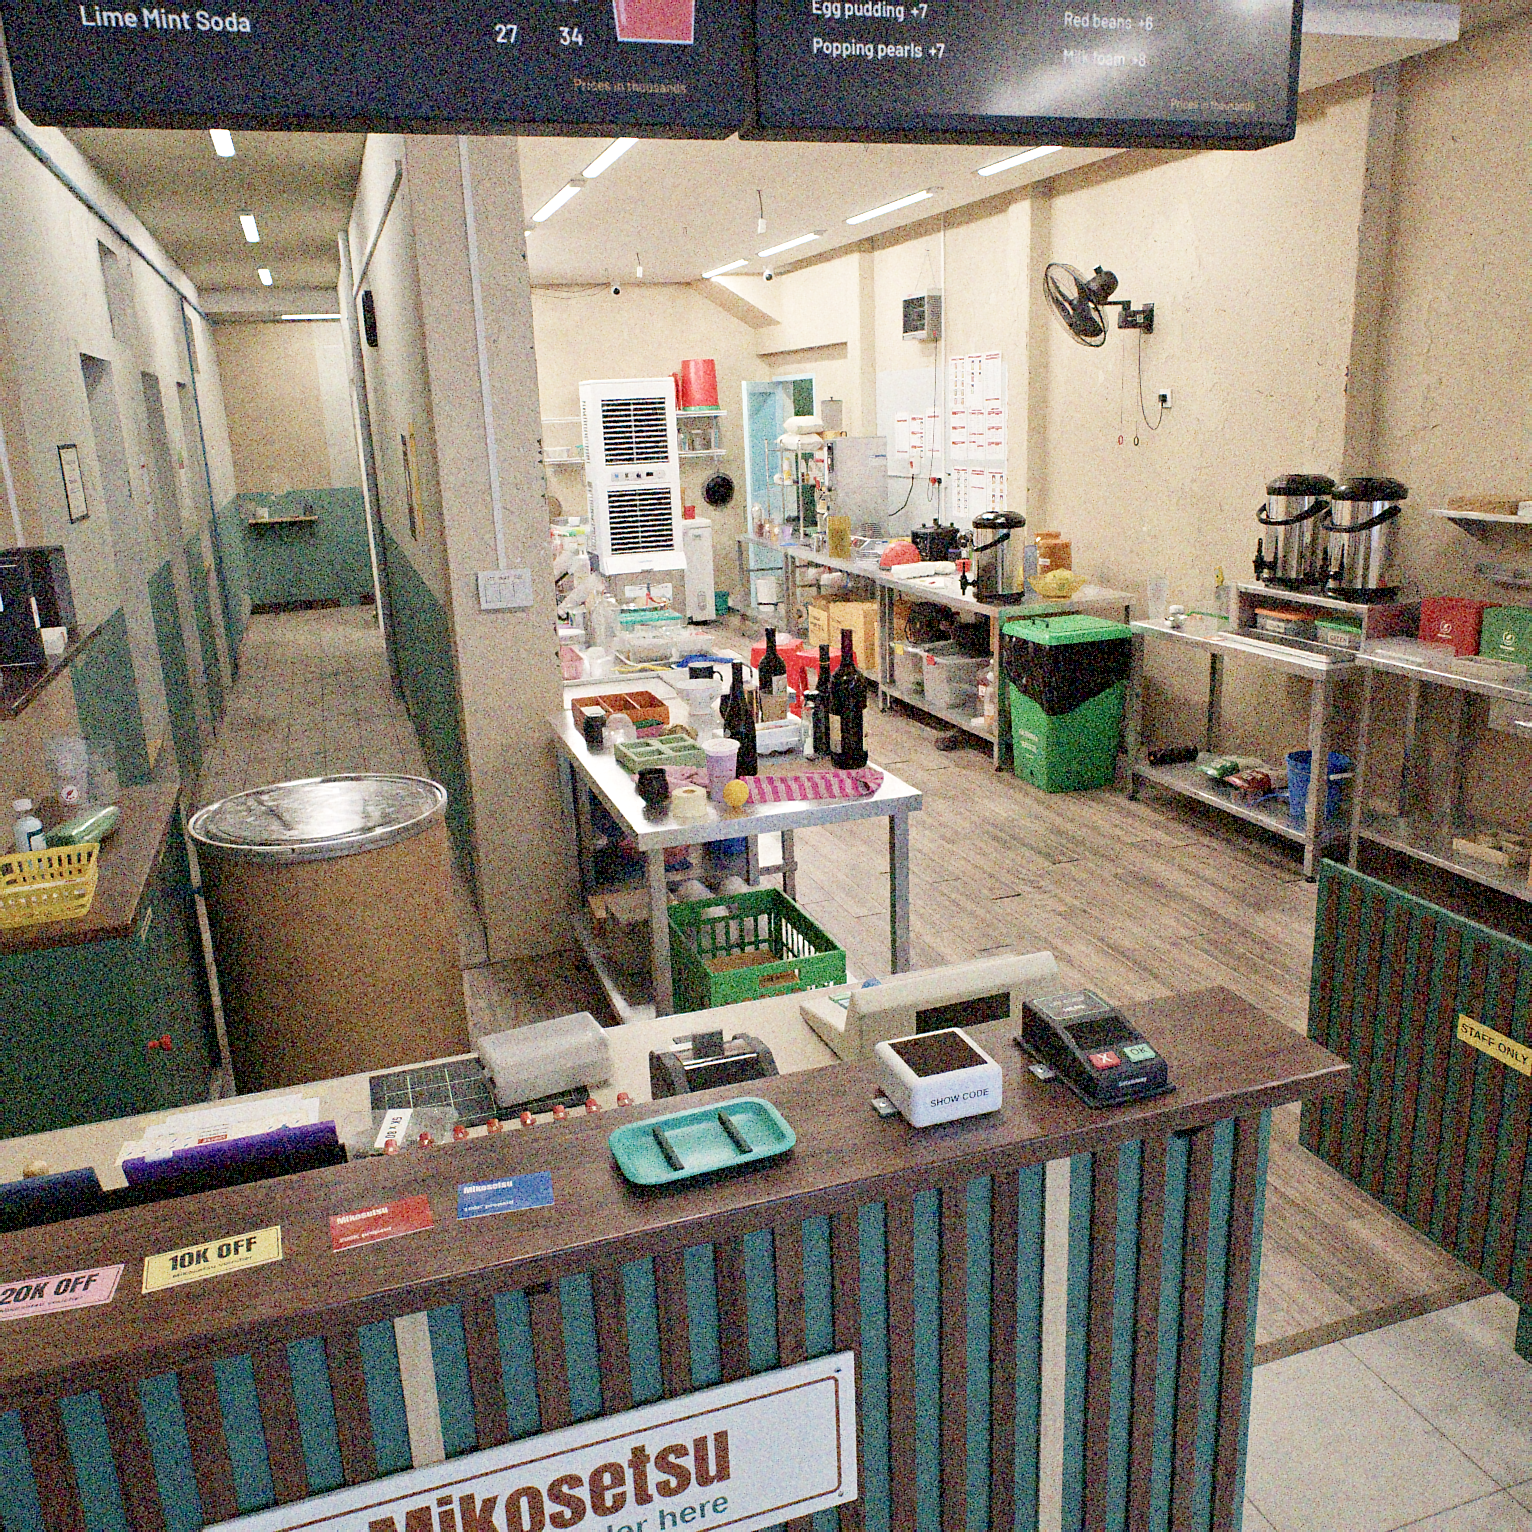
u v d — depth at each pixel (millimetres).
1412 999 2554
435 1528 1260
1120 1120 1281
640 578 9847
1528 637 4148
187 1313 1056
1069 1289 1468
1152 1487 1588
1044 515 7320
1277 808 5086
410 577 6038
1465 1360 2435
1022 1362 1472
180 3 950
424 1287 1084
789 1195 1180
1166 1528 1614
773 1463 1373
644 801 3124
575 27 1037
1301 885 4756
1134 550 6548
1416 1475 2185
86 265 5029
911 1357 1410
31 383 3744
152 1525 1176
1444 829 4609
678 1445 1328
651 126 1077
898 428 8994
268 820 2981
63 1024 2410
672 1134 1281
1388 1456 2226
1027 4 1147
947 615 7205
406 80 1008
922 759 6616
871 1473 1440
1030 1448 1508
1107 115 1195
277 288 11046
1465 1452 2228
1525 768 4517
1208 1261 1526
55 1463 1133
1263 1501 2147
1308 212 5158
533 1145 1277
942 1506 1479
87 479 4452
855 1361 1386
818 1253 1346
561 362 10816
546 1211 1171
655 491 9941
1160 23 1190
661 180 5999
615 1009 3581
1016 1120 1285
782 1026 1857
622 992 3656
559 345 10778
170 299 8240
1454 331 4573
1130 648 5849
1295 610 5137
